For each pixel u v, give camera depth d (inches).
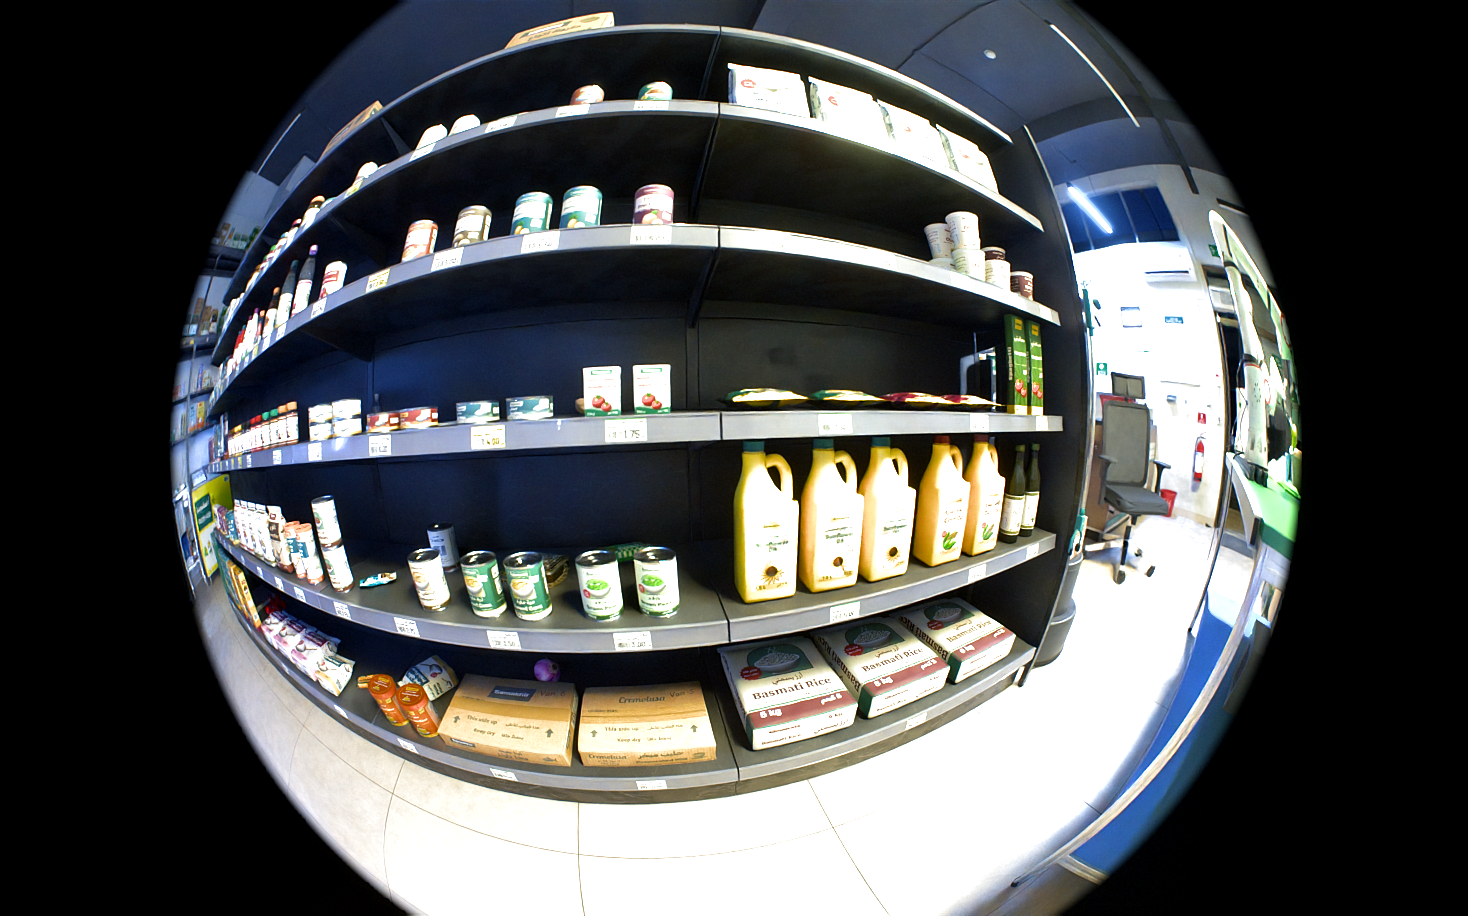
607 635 21.99
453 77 12.42
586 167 25.30
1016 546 31.36
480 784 20.11
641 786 22.02
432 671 26.42
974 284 26.12
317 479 26.34
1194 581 27.99
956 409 32.47
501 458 33.54
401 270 16.26
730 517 39.74
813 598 26.61
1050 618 31.86
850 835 19.41
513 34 34.73
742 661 35.06
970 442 46.24
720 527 39.65
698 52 20.93
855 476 27.75
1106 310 100.36
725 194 33.42
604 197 31.62
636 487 37.12
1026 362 31.12
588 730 24.97
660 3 40.89
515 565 21.74
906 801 22.14
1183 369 59.08
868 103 23.20
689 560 34.12
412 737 17.67
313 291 21.67
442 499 32.31
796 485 40.92
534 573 22.15
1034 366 31.47
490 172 21.50
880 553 27.74
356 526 29.11
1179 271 43.12
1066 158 74.40
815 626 25.10
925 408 30.54
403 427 19.34
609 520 36.93
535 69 17.93
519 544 35.02
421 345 29.49
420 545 32.03
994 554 30.47
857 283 29.12
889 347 41.32
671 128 21.38
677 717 28.01
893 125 24.62
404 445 18.25
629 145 23.06
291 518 24.36
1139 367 87.21
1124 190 57.82
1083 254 103.90
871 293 31.79
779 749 26.21
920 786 23.65
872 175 27.55
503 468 33.71
